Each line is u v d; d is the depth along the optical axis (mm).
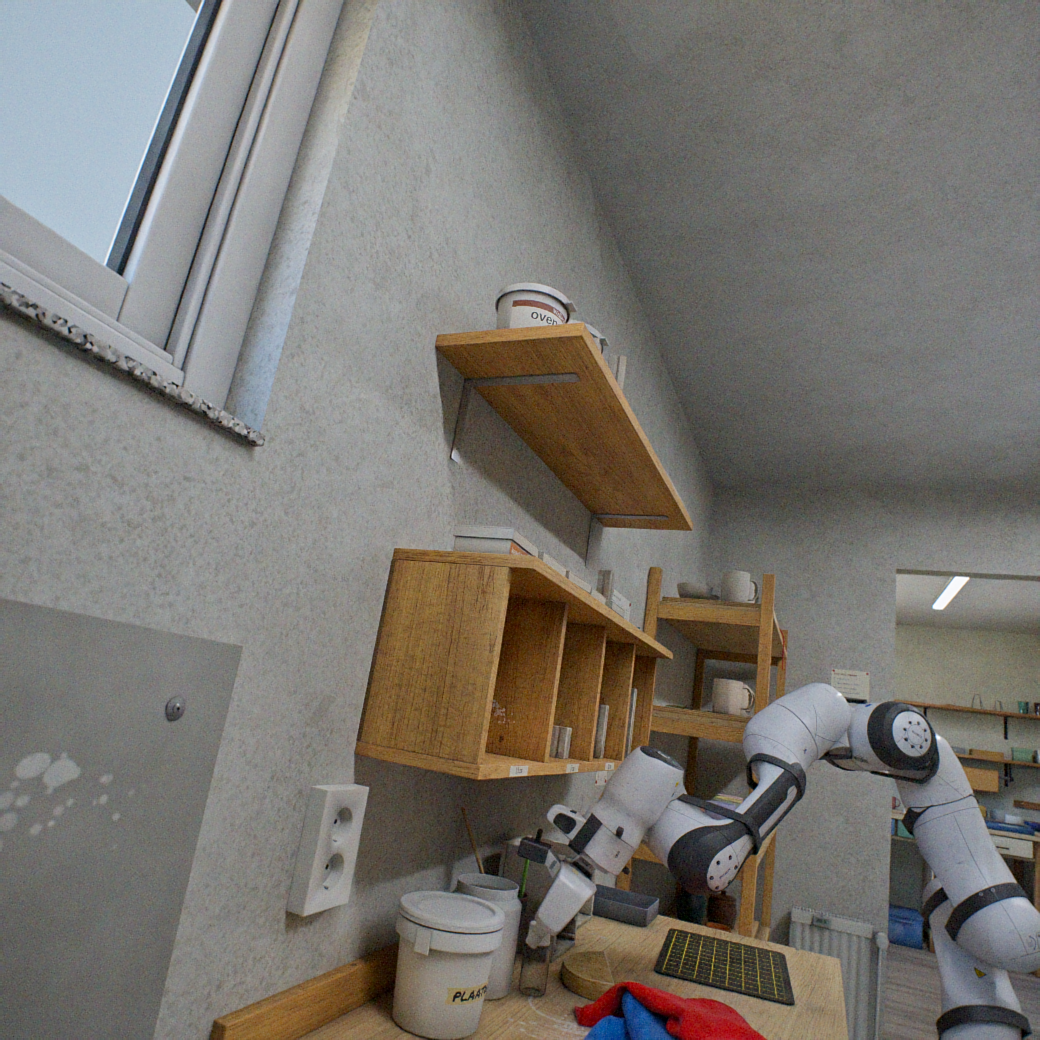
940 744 1147
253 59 780
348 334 822
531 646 1046
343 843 803
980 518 2954
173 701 574
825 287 1843
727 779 3032
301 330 749
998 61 1172
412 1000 810
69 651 493
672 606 2191
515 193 1233
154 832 561
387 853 931
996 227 1539
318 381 777
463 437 1089
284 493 734
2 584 480
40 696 474
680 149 1477
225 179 736
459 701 824
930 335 1971
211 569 649
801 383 2347
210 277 714
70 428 521
